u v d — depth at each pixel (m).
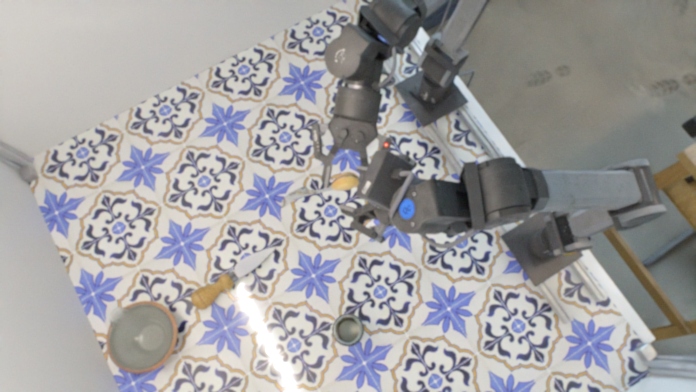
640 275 1.800
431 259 1.116
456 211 0.556
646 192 0.662
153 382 1.040
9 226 0.982
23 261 0.960
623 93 2.240
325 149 1.192
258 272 1.107
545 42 2.316
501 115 2.208
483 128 1.209
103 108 1.172
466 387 1.038
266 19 1.215
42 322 0.907
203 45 1.173
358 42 0.672
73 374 0.909
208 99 1.230
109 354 0.991
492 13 2.362
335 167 1.179
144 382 1.040
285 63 1.260
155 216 1.144
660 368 1.010
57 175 1.173
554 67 2.278
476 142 1.198
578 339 1.066
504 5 2.375
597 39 2.321
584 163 2.143
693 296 1.980
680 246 2.038
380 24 0.704
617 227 0.757
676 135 2.181
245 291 1.095
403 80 1.217
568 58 2.292
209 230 1.134
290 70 1.254
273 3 1.179
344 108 0.751
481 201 0.549
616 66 2.280
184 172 1.175
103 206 1.151
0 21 0.848
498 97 2.234
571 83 2.255
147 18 1.014
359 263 1.113
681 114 2.210
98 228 1.136
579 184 0.608
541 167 2.137
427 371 1.047
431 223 0.559
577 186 0.605
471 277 1.104
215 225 1.138
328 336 1.067
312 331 1.070
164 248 1.122
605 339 1.066
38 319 0.900
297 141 1.198
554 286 1.099
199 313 1.081
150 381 1.041
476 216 0.546
